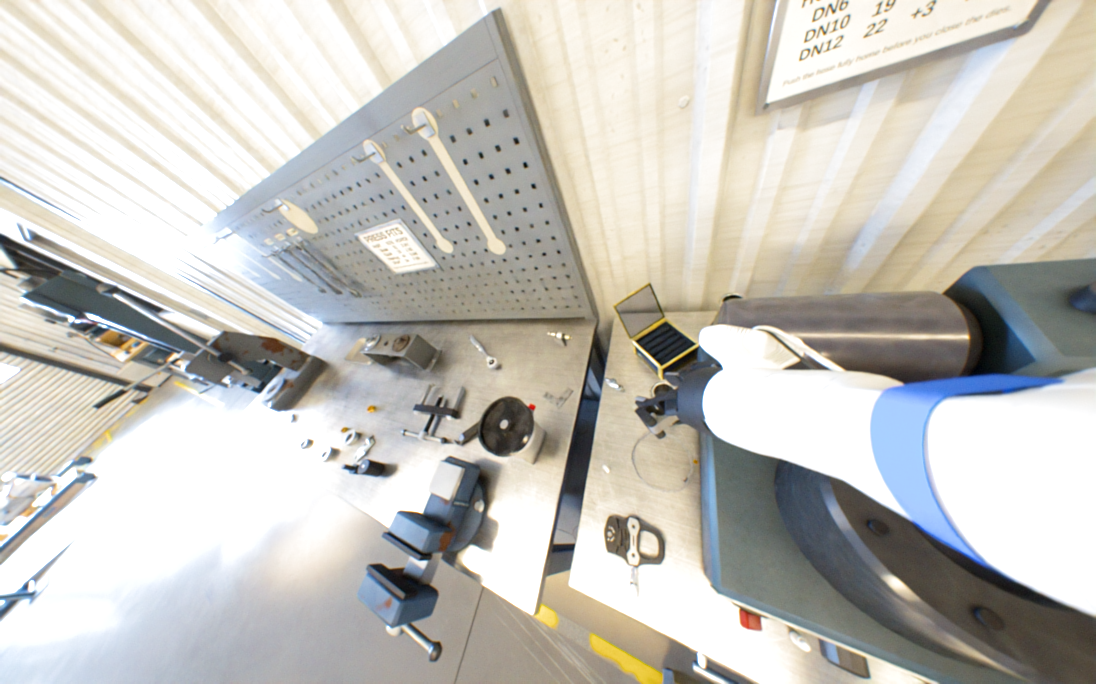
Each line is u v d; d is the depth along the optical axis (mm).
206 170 779
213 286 1786
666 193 483
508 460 619
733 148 404
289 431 1044
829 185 402
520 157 447
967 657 203
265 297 1645
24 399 4436
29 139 922
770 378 199
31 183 1246
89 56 589
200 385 4469
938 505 102
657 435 309
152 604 1979
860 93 325
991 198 363
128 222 1292
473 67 366
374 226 703
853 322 293
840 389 147
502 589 479
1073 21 253
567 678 971
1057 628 162
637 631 972
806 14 278
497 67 358
